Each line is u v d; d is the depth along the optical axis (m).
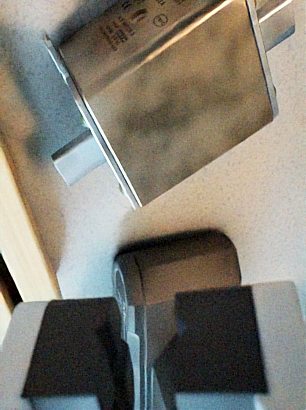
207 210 0.207
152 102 0.133
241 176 0.200
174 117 0.138
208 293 0.062
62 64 0.131
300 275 0.250
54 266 0.204
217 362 0.054
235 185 0.202
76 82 0.132
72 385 0.057
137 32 0.130
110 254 0.208
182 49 0.126
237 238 0.222
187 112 0.138
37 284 0.174
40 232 0.191
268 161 0.199
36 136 0.166
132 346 0.202
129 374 0.073
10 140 0.165
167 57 0.127
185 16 0.124
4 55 0.147
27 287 0.174
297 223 0.226
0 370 0.062
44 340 0.064
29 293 0.176
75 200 0.186
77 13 0.145
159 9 0.131
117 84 0.128
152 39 0.125
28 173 0.174
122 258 0.198
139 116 0.135
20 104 0.158
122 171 0.145
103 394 0.058
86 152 0.154
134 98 0.131
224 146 0.148
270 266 0.240
